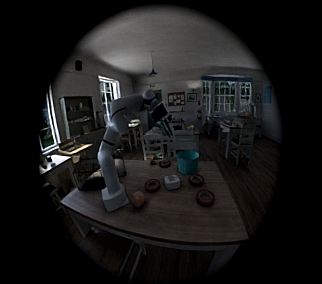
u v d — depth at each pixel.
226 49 2.553
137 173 0.899
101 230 0.713
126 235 0.502
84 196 0.650
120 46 2.293
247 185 1.606
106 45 2.091
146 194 0.665
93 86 2.832
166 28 1.835
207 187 0.668
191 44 2.501
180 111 5.089
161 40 2.293
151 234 0.427
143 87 5.246
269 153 2.496
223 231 0.392
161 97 5.220
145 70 4.419
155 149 2.066
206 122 5.092
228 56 2.995
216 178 0.738
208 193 0.601
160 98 5.245
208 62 3.734
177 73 4.711
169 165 0.961
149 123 5.770
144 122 5.812
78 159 1.756
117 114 0.509
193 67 4.370
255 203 1.237
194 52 2.972
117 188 0.576
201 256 0.839
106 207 0.538
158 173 0.877
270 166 1.938
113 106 0.493
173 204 0.576
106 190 0.597
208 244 0.368
